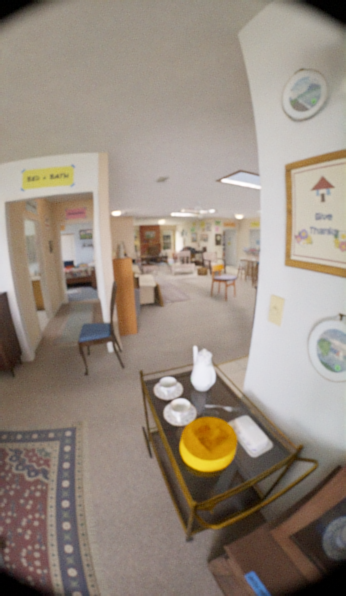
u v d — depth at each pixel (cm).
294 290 63.3
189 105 119.8
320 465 47.0
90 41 48.4
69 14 26.7
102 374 219.5
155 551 55.2
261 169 67.3
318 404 53.0
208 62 70.9
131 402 177.7
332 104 31.2
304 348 60.3
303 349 60.7
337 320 46.1
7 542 37.1
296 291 62.5
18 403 158.5
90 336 211.3
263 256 76.3
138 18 37.9
